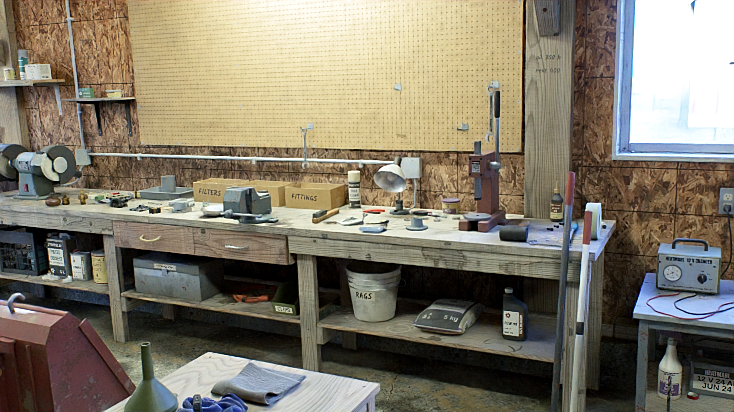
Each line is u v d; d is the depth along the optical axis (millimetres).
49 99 4717
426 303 3615
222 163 4150
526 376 3373
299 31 3716
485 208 3178
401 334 3164
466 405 3099
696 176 2997
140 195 4194
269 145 3941
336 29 3614
